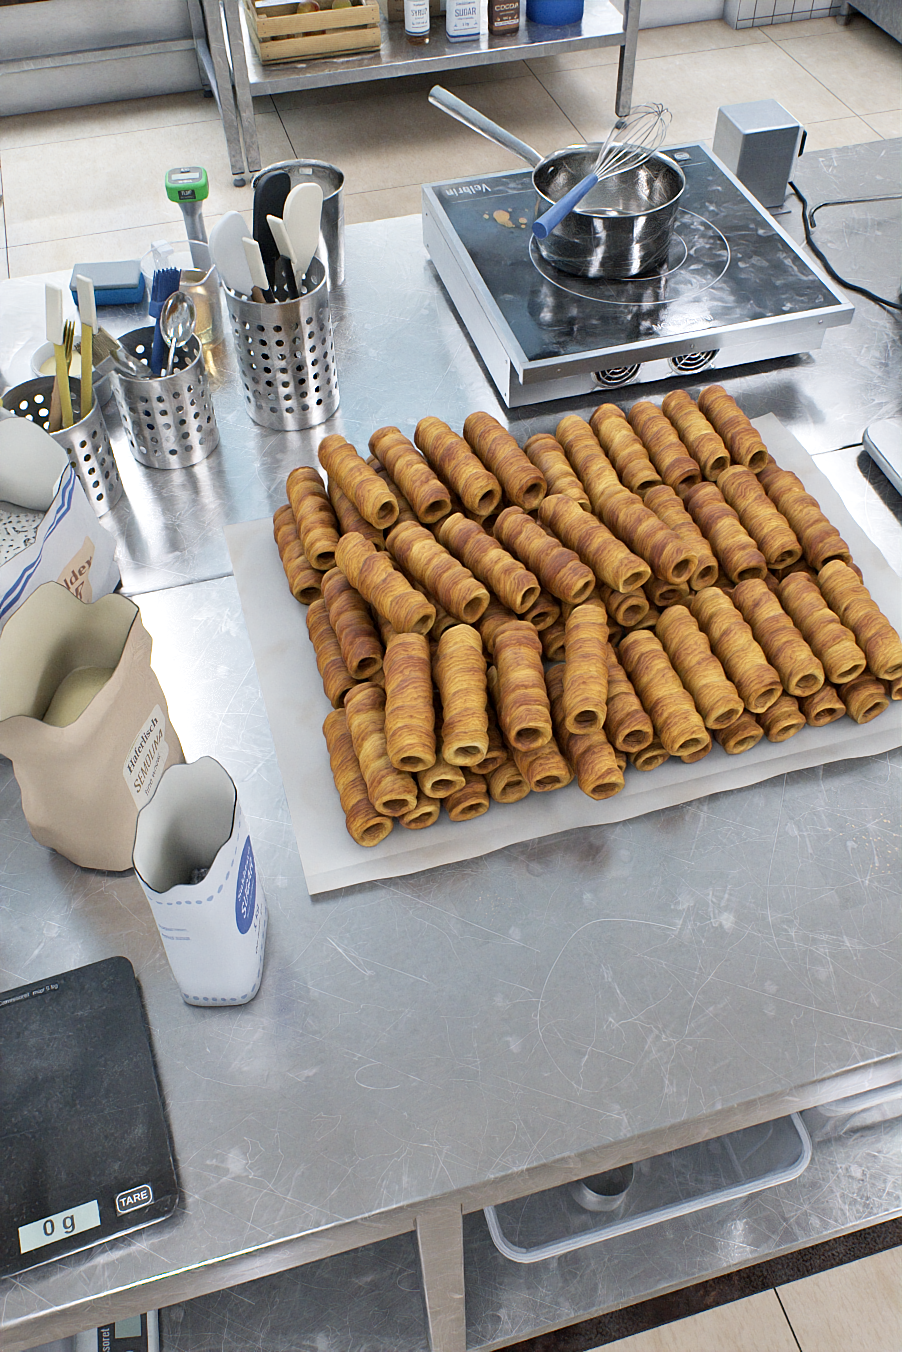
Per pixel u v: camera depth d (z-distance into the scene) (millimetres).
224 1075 934
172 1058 944
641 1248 1450
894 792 1100
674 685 1081
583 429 1327
